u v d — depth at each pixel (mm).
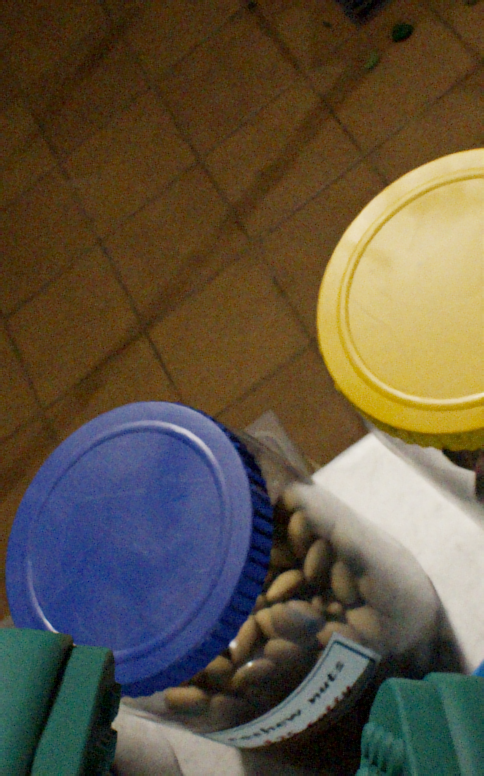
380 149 1783
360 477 626
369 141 1798
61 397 1906
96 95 2124
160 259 1912
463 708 92
